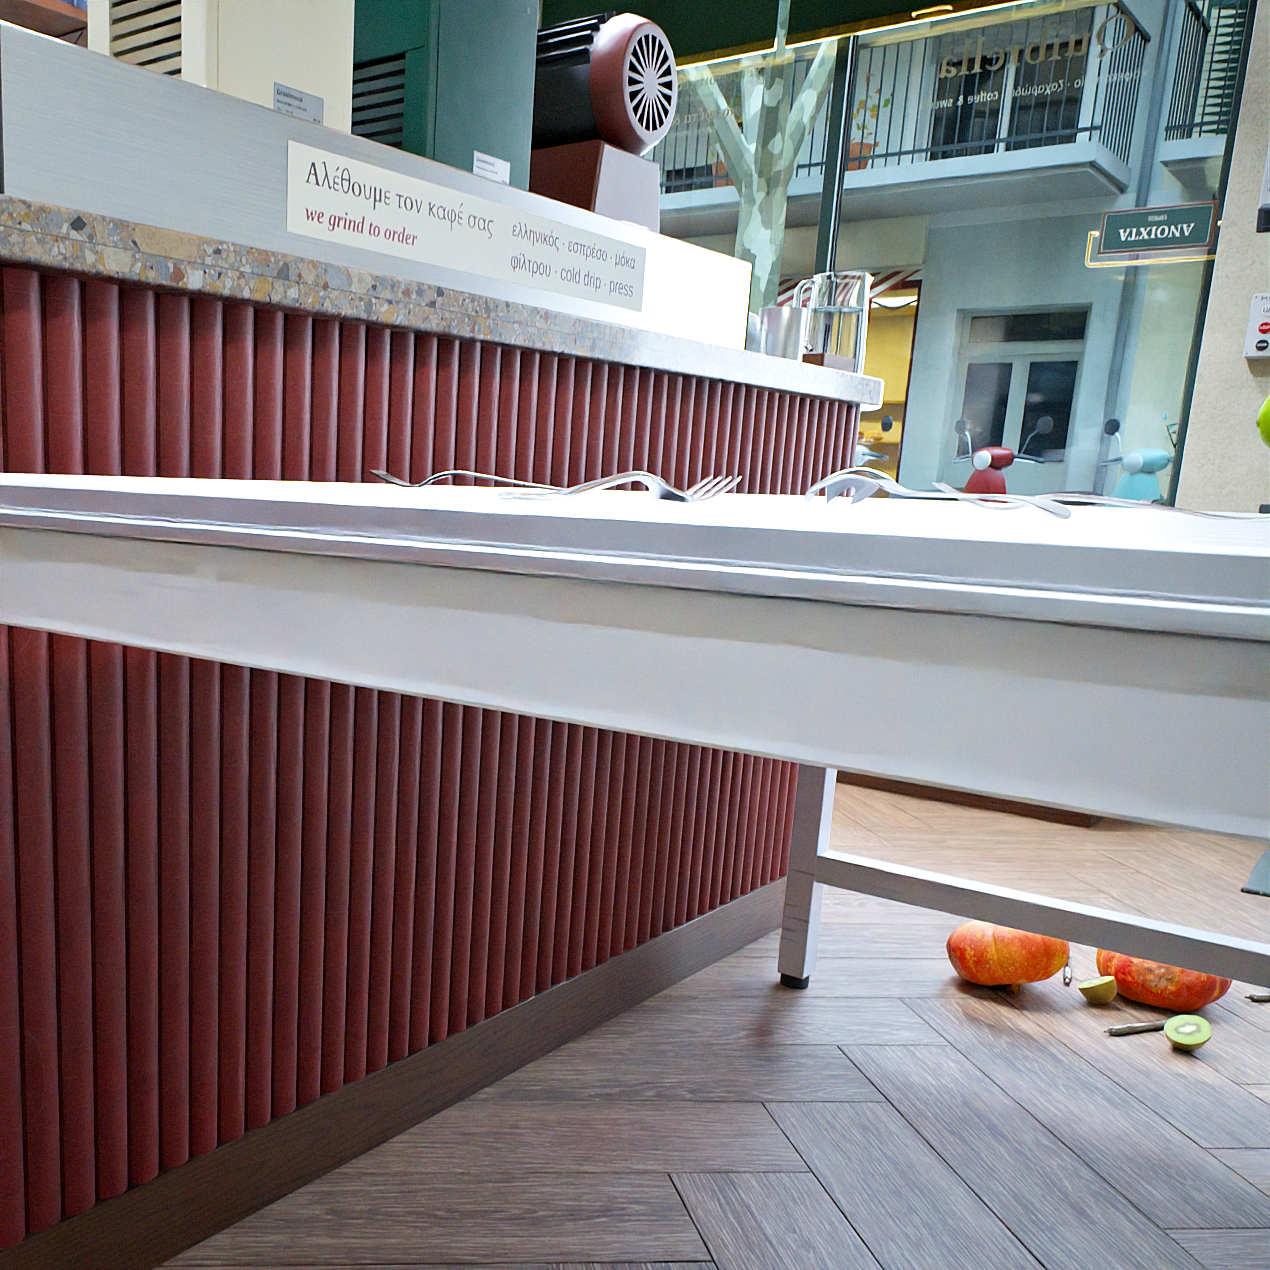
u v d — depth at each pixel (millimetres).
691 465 1798
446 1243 1326
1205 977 1958
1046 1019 1953
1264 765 273
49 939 1100
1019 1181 1487
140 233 1013
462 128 1467
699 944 2077
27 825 1066
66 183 981
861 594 313
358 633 434
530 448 1499
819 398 2027
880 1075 1745
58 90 963
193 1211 1295
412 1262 1292
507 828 1597
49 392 1017
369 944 1435
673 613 357
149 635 505
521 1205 1401
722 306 1762
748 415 1894
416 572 414
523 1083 1684
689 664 356
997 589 294
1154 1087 1739
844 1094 1686
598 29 1687
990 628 304
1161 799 286
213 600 478
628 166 1738
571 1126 1576
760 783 2143
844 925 2343
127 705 1129
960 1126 1612
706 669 353
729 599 346
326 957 1388
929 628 313
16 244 935
